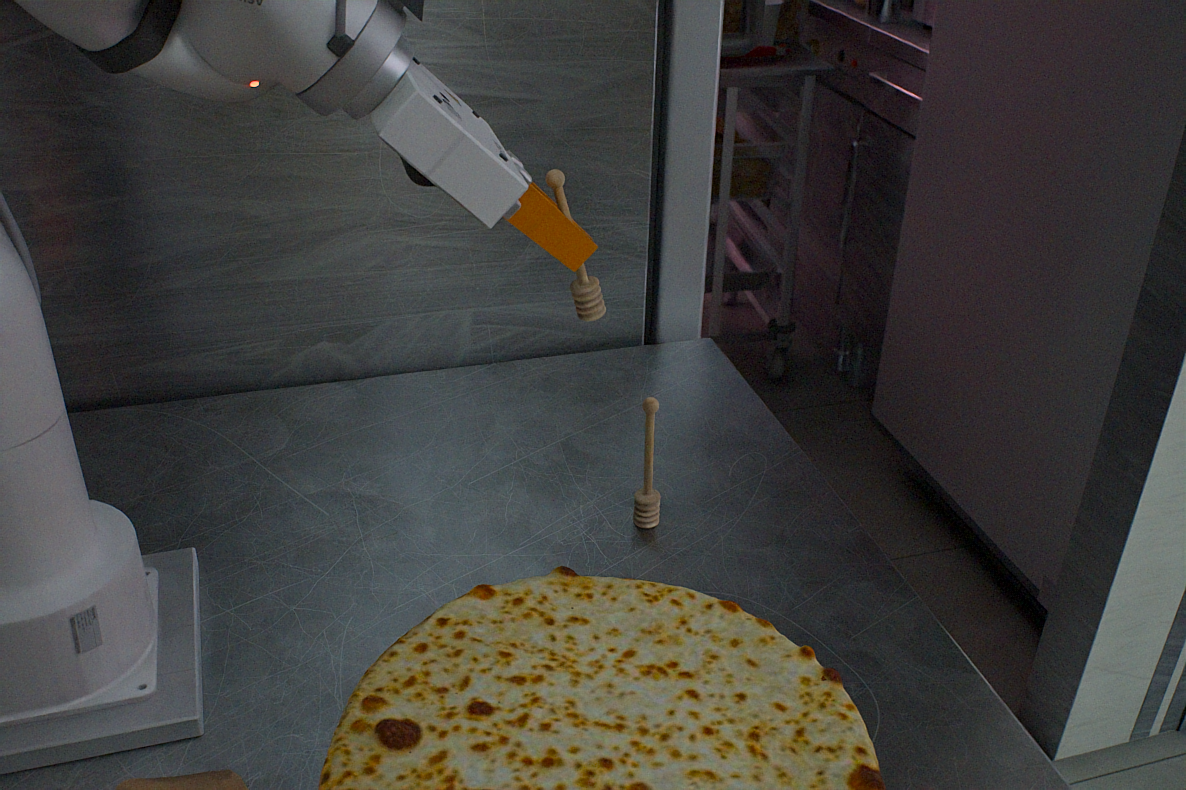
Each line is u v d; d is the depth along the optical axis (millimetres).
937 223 2128
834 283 2829
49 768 653
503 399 1035
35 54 865
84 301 972
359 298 1041
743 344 3090
